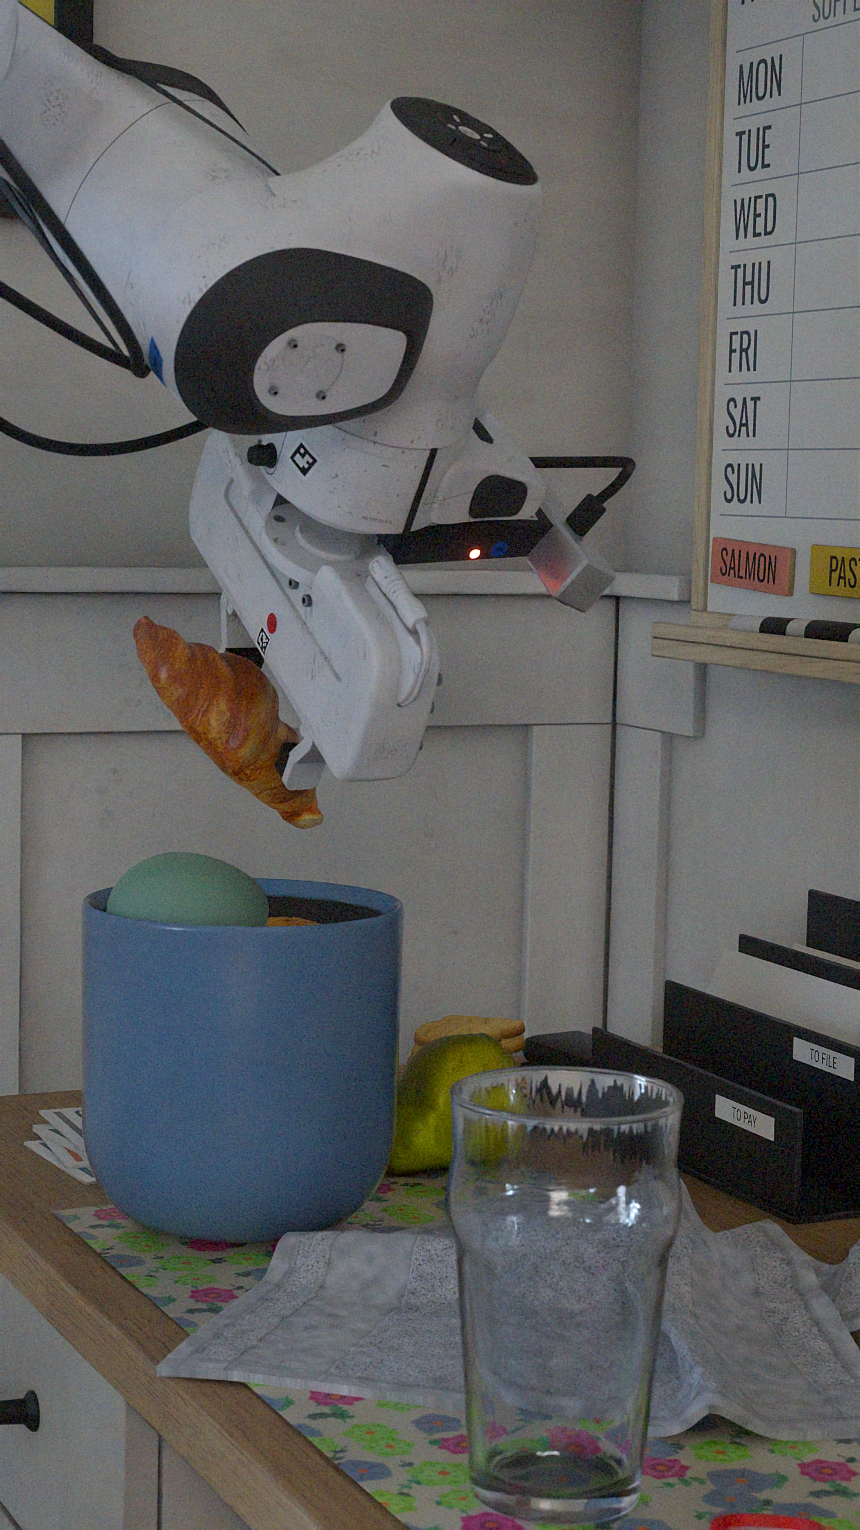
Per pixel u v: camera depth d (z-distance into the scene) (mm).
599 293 1812
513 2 1763
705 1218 1348
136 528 1688
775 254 1634
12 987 1673
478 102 1759
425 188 1057
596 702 1830
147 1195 1252
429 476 1148
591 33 1789
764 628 1606
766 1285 1169
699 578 1716
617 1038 1504
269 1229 1255
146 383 1681
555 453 1810
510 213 1076
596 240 1807
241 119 1691
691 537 1759
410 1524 936
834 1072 1387
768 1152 1359
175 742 1713
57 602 1660
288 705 1733
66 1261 1248
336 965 1241
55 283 1650
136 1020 1242
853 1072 1371
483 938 1823
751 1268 1175
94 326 1663
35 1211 1332
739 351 1674
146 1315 1170
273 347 1035
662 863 1792
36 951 1687
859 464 1555
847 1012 1452
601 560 1241
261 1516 990
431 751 1792
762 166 1645
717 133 1685
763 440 1651
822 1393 1070
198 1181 1238
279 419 1059
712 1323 1124
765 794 1680
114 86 1079
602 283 1812
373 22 1722
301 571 1183
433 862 1801
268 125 1699
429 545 1221
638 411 1820
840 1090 1383
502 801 1818
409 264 1066
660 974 1800
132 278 1058
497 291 1096
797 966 1509
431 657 1137
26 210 1117
